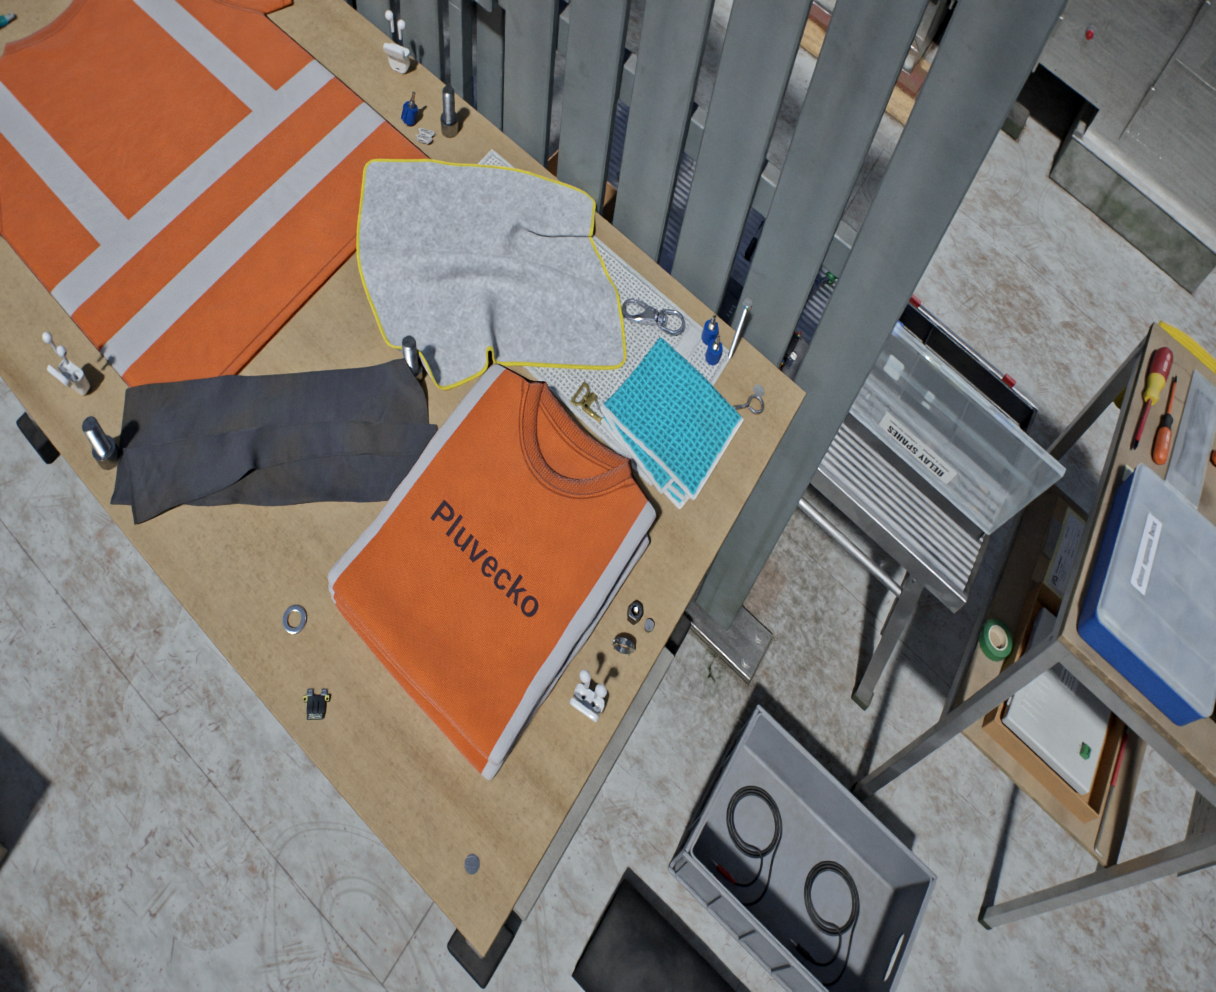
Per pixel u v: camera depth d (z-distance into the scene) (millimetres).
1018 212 2625
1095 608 1064
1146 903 1780
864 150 936
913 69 2799
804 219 1048
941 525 1505
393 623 919
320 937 1548
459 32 1311
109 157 1198
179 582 966
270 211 1196
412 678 902
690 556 1072
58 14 1311
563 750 952
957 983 1665
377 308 1155
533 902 1486
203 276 1136
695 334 1211
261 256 1162
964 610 2017
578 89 1183
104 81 1257
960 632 1991
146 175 1194
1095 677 1112
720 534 1090
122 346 1075
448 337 1152
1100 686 1115
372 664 961
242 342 1102
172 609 1755
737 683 1865
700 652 1883
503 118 1331
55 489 1823
